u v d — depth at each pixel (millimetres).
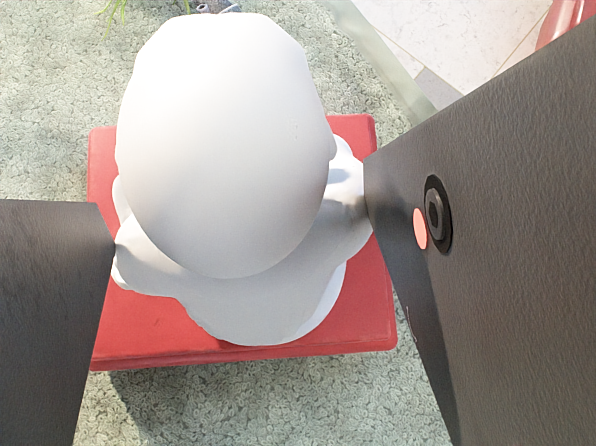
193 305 99
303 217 62
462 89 198
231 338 119
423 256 62
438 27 203
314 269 92
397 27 203
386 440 165
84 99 187
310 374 169
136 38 193
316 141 61
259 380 168
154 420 164
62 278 73
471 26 204
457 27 203
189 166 54
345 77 192
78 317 77
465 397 54
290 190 58
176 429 164
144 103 57
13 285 60
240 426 164
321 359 170
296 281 91
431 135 51
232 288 88
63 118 185
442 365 61
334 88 191
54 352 67
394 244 77
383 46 196
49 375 65
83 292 80
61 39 192
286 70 60
